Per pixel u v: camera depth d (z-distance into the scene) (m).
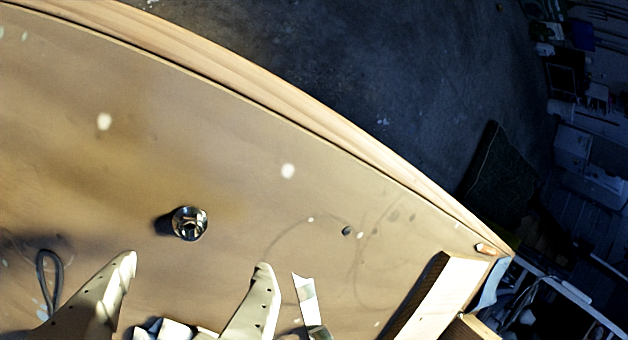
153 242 0.125
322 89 1.101
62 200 0.089
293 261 0.177
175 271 0.138
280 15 0.886
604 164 2.870
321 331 0.203
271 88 0.127
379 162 0.180
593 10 0.958
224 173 0.132
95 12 0.067
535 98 2.312
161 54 0.095
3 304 0.065
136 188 0.111
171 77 0.101
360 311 0.245
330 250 0.189
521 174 1.982
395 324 0.294
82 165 0.091
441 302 0.314
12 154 0.062
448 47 1.341
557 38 1.684
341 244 0.192
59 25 0.057
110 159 0.099
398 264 0.241
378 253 0.218
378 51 1.146
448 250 0.288
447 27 1.280
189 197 0.127
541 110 2.549
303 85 1.055
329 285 0.205
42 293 0.090
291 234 0.167
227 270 0.155
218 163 0.129
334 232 0.184
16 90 0.053
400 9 1.099
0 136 0.053
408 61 1.247
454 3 1.232
